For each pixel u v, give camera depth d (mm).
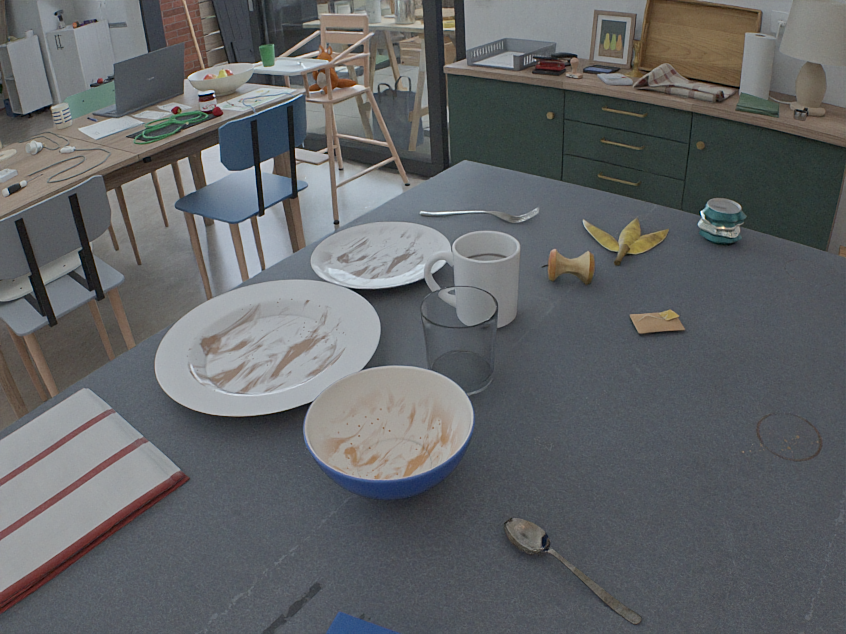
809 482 542
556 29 2677
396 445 619
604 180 2424
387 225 1000
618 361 717
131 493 576
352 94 3109
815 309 776
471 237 790
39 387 2101
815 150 1856
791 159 1924
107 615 470
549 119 2443
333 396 607
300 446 635
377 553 523
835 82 2048
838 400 630
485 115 2618
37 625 456
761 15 2085
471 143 2733
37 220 1571
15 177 1983
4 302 1846
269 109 2088
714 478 562
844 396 634
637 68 2358
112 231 3075
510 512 552
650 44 2395
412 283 884
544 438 625
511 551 517
